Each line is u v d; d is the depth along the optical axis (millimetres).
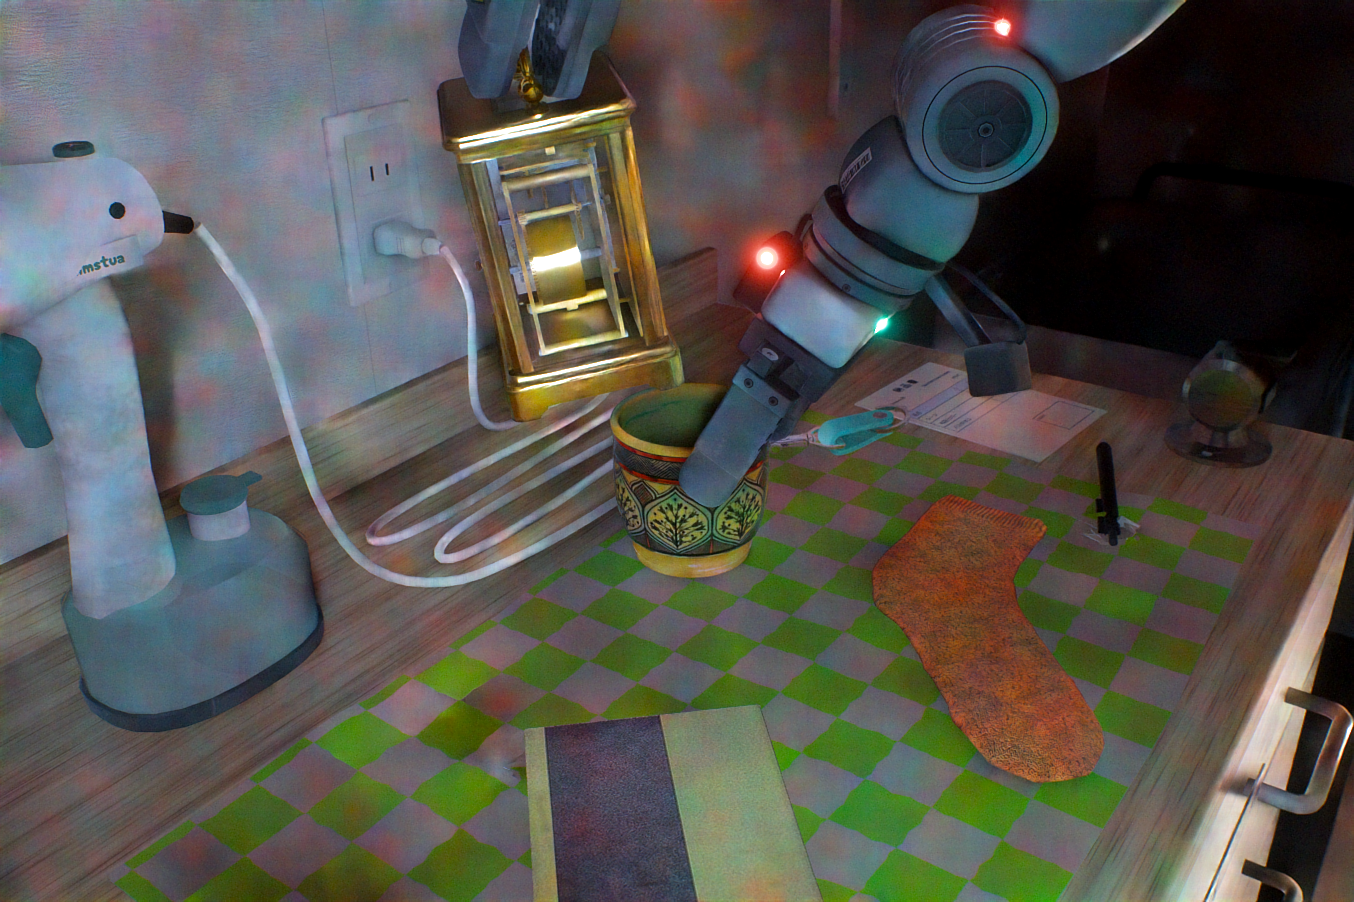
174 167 677
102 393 535
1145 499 774
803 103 1203
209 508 604
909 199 568
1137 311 1933
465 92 468
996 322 1424
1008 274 1616
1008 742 561
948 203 569
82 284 506
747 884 477
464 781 552
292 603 622
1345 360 1509
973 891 491
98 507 553
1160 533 738
